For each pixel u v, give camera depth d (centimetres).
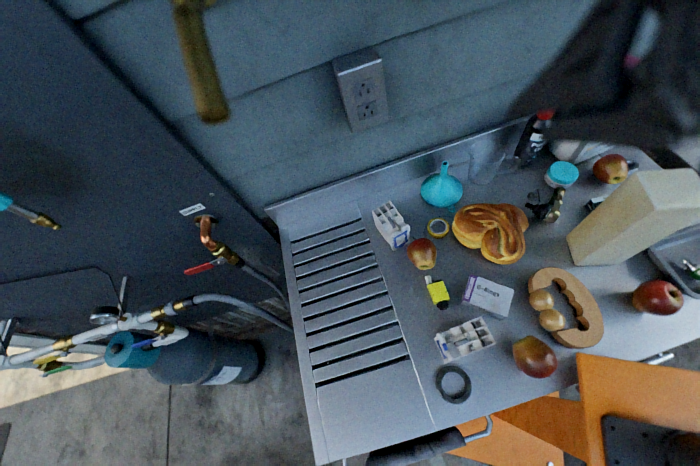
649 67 12.3
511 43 46.0
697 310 43.0
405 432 44.0
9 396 157.1
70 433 138.5
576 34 16.5
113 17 30.1
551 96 16.9
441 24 41.0
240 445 120.9
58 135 36.2
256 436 121.5
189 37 21.7
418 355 49.2
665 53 12.0
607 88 13.9
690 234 47.7
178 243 63.9
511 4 40.8
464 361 47.2
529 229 56.3
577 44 16.9
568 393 105.8
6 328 69.4
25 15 25.6
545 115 51.9
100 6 28.3
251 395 130.7
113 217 51.6
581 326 45.9
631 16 13.4
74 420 141.7
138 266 67.2
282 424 121.9
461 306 51.8
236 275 84.8
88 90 33.0
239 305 63.7
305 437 117.6
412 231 61.6
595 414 37.0
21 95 31.1
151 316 61.4
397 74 45.9
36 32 27.0
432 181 62.4
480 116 59.0
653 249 46.5
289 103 45.3
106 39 31.5
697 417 34.2
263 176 57.6
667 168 113.0
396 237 55.2
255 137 48.7
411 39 41.8
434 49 43.9
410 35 41.3
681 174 34.4
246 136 48.1
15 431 145.1
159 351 84.2
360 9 36.0
